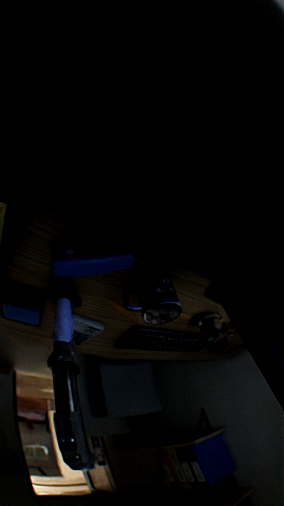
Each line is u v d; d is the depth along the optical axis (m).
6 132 0.149
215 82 0.122
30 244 0.283
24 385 2.427
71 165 0.231
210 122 0.262
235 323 0.324
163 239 0.353
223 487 0.794
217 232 0.419
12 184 0.202
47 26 0.067
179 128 0.250
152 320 0.414
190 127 0.253
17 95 0.122
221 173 0.325
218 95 0.145
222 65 0.090
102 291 0.425
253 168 0.319
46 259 0.317
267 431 0.864
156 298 0.371
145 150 0.255
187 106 0.265
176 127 0.247
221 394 1.165
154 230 0.363
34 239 0.281
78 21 0.082
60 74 0.133
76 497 1.029
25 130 0.162
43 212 0.259
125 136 0.148
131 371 1.377
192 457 0.799
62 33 0.088
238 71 0.086
